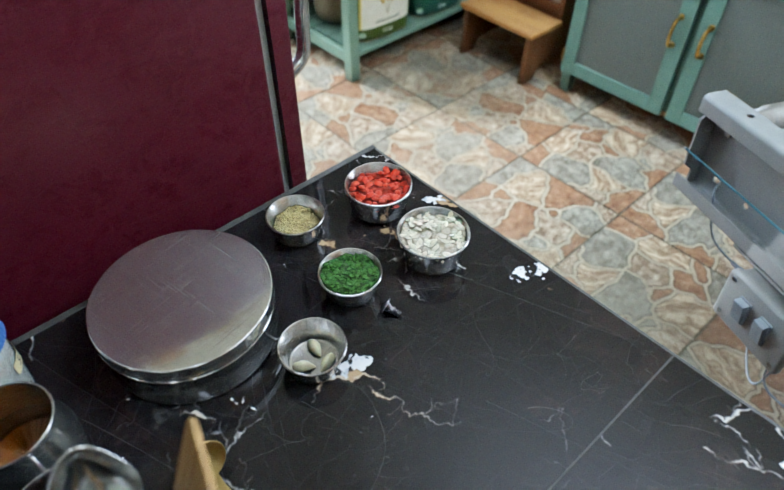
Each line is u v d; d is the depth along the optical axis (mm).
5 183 695
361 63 2638
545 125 2305
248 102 865
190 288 677
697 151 1149
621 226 1925
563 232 1908
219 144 870
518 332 717
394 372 681
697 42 1952
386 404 654
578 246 1866
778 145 946
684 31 1967
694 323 1661
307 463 609
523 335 714
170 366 608
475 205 1999
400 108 2393
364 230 838
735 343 1615
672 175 2095
